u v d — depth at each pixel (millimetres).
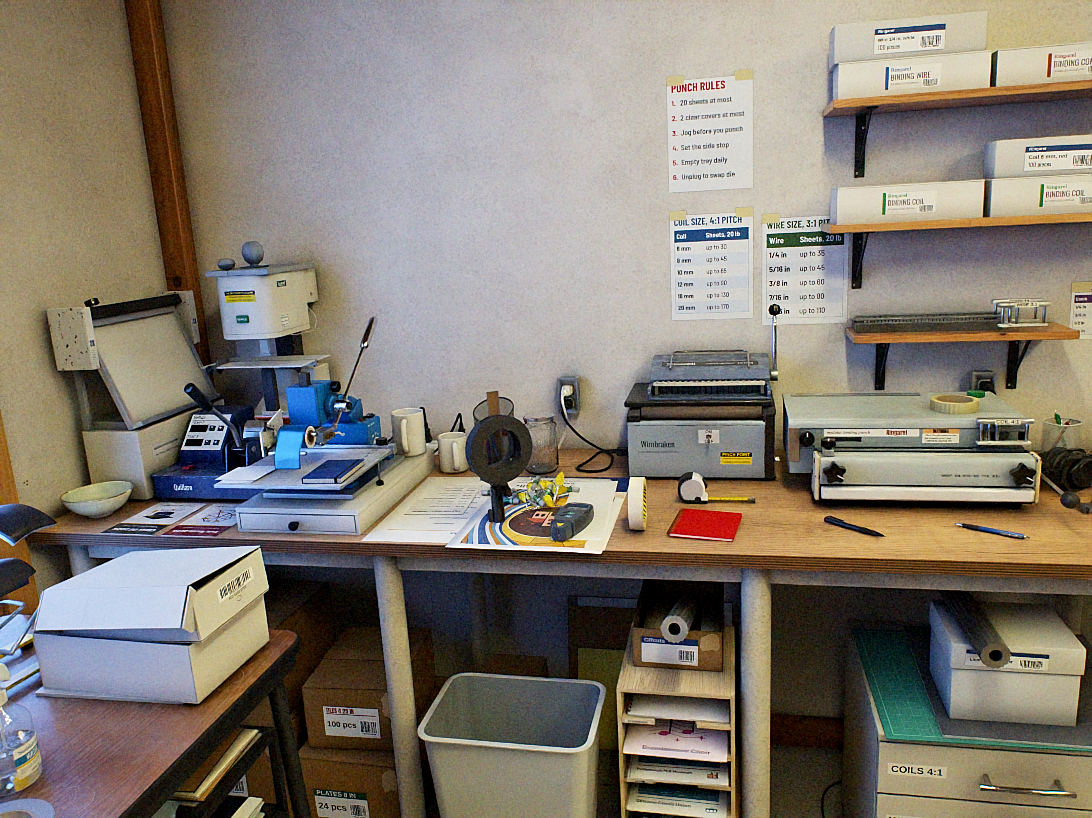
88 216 2262
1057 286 2112
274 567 2793
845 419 1904
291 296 2349
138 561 1636
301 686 2364
